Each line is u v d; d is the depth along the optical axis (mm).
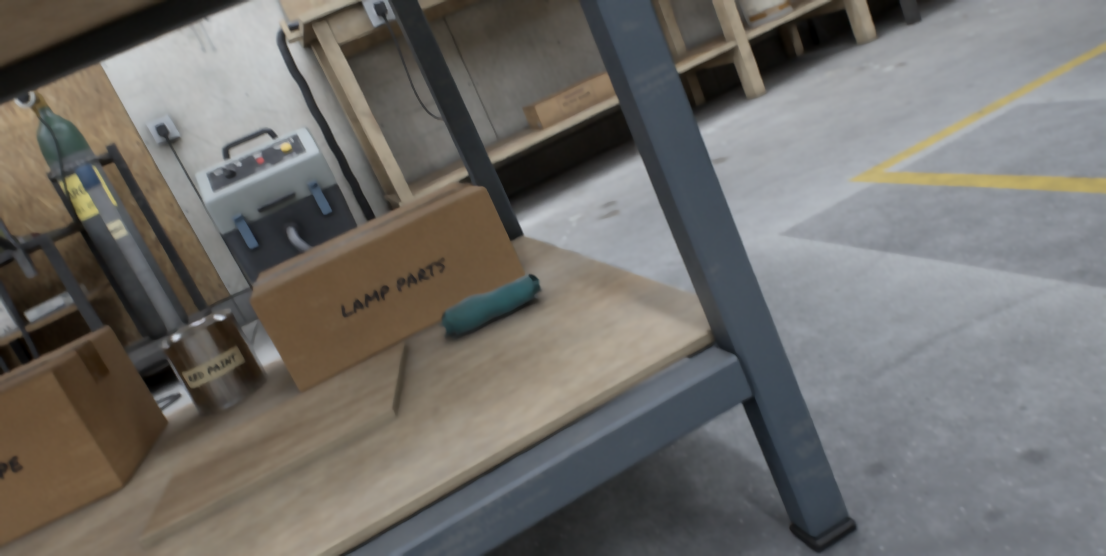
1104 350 785
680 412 640
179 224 3000
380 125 3157
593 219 2268
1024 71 1819
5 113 2792
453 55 3202
